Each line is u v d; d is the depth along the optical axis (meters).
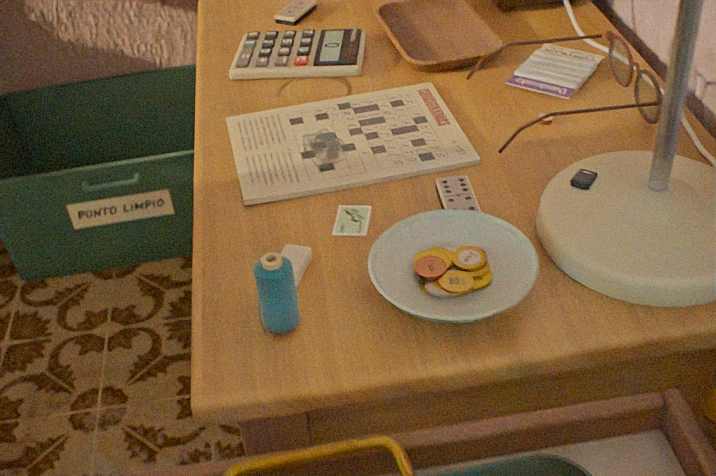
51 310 1.653
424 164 0.669
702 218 0.556
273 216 0.637
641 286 0.528
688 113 0.713
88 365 1.530
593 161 0.626
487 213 0.622
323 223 0.626
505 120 0.722
